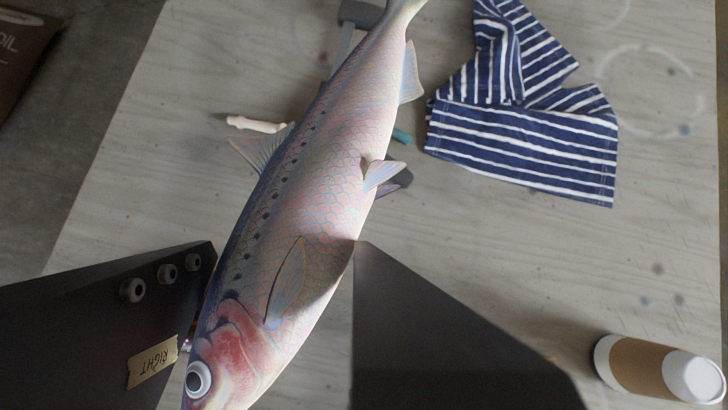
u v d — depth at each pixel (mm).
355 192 123
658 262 432
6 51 1296
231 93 476
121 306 79
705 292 424
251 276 115
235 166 451
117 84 1389
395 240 432
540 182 451
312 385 390
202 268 121
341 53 478
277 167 133
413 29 507
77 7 1473
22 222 1248
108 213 433
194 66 485
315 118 137
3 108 1287
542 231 438
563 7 522
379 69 141
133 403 83
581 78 493
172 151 454
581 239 437
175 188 442
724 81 1449
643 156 466
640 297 421
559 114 458
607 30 514
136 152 453
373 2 517
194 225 431
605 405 391
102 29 1450
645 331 411
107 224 429
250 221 125
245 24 504
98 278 74
